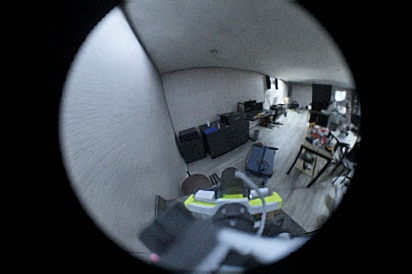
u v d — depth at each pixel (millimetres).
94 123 81
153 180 351
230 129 1746
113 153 150
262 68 1913
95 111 86
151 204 207
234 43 785
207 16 288
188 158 1734
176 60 1069
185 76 1630
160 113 1033
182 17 254
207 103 2036
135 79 393
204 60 1336
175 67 1338
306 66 792
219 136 1681
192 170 1593
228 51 1042
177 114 1822
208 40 699
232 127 1754
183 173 1189
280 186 733
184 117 1909
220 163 1672
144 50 475
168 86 1553
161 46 575
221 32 545
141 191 206
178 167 1063
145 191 231
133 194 151
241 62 1566
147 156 409
